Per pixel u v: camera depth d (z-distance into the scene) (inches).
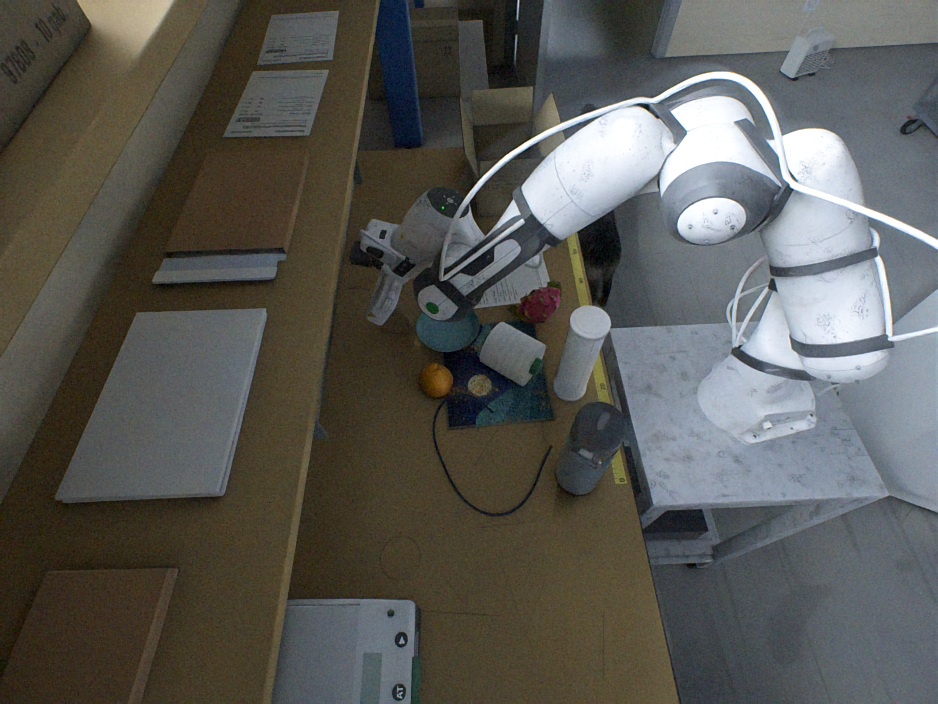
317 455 38.57
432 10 71.24
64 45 10.48
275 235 26.35
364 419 40.16
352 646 25.82
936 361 58.92
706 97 23.12
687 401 39.79
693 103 23.12
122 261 26.38
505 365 39.15
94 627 16.31
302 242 26.77
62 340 23.62
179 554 18.03
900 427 60.82
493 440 38.80
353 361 43.30
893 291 89.76
